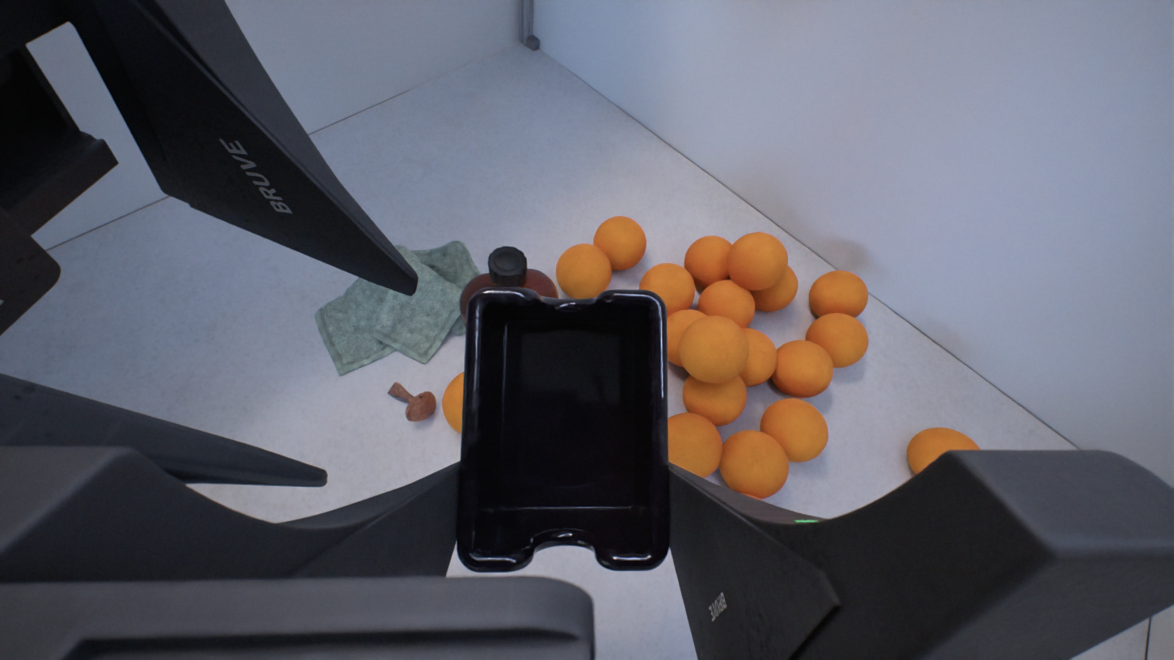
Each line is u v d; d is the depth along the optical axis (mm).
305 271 535
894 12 444
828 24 488
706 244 571
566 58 785
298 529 57
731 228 684
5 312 98
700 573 105
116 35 87
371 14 587
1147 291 448
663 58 654
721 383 476
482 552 126
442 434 474
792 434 470
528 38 794
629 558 126
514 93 746
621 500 175
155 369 457
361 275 144
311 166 111
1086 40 372
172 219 538
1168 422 508
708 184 721
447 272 536
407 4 614
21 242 96
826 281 588
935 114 474
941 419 586
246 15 489
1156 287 441
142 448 76
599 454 177
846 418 563
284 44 535
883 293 653
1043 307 521
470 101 719
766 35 538
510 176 659
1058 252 477
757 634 76
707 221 682
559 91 767
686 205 691
